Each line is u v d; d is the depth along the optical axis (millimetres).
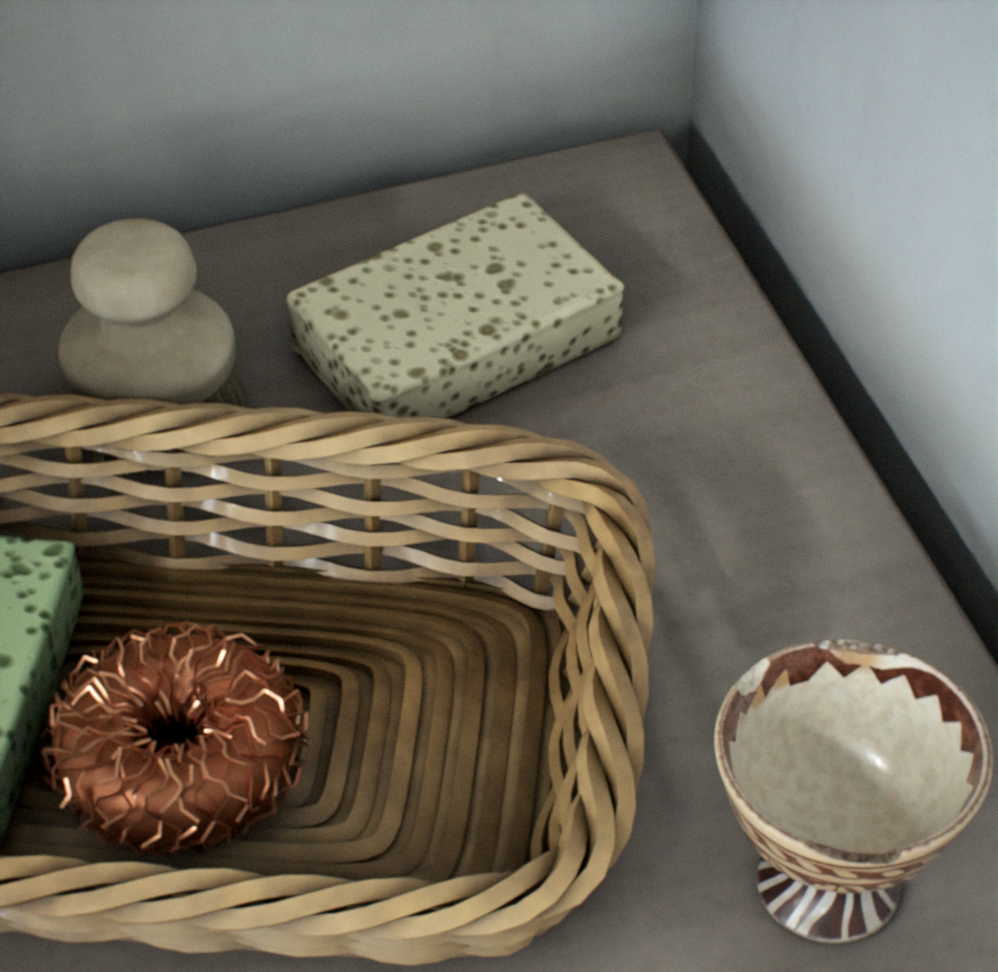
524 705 701
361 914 588
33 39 808
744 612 730
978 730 604
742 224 908
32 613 687
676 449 780
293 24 840
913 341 773
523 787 676
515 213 824
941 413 765
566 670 702
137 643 685
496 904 589
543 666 709
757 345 815
